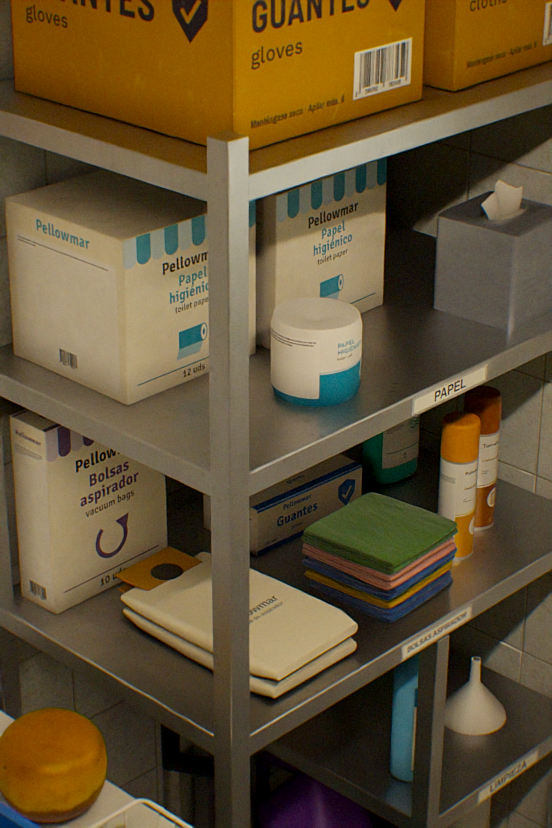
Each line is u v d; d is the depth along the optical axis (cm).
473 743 256.3
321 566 229.0
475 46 202.3
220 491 187.8
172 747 243.7
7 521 224.6
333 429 197.9
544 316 227.8
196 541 243.3
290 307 205.2
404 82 195.6
